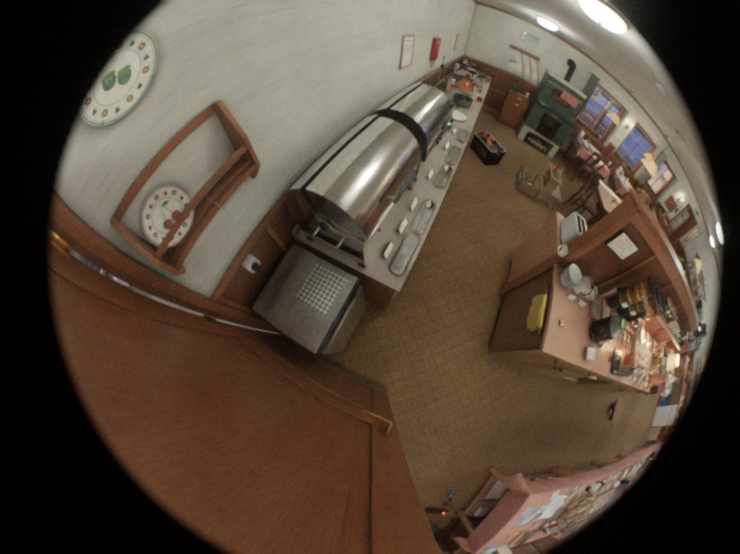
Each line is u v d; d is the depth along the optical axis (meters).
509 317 1.570
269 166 0.764
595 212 1.998
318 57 0.606
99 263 0.168
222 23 0.185
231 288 0.830
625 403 1.144
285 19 0.340
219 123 0.438
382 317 1.820
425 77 1.722
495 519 0.502
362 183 0.767
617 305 0.781
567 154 3.246
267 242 0.980
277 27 0.347
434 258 2.078
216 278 0.721
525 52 2.004
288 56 0.487
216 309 0.729
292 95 0.644
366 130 0.875
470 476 1.139
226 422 0.242
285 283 1.040
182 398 0.201
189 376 0.278
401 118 1.006
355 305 1.227
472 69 2.506
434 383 1.590
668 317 0.483
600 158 2.104
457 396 1.536
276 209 0.900
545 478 0.846
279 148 0.762
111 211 0.194
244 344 0.757
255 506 0.090
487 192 2.509
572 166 2.765
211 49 0.232
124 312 0.212
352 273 1.196
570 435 1.180
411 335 1.764
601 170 2.300
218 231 0.652
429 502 1.006
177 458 0.077
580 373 1.045
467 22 1.829
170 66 0.159
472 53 2.621
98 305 0.123
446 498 0.998
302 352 1.354
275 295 1.009
